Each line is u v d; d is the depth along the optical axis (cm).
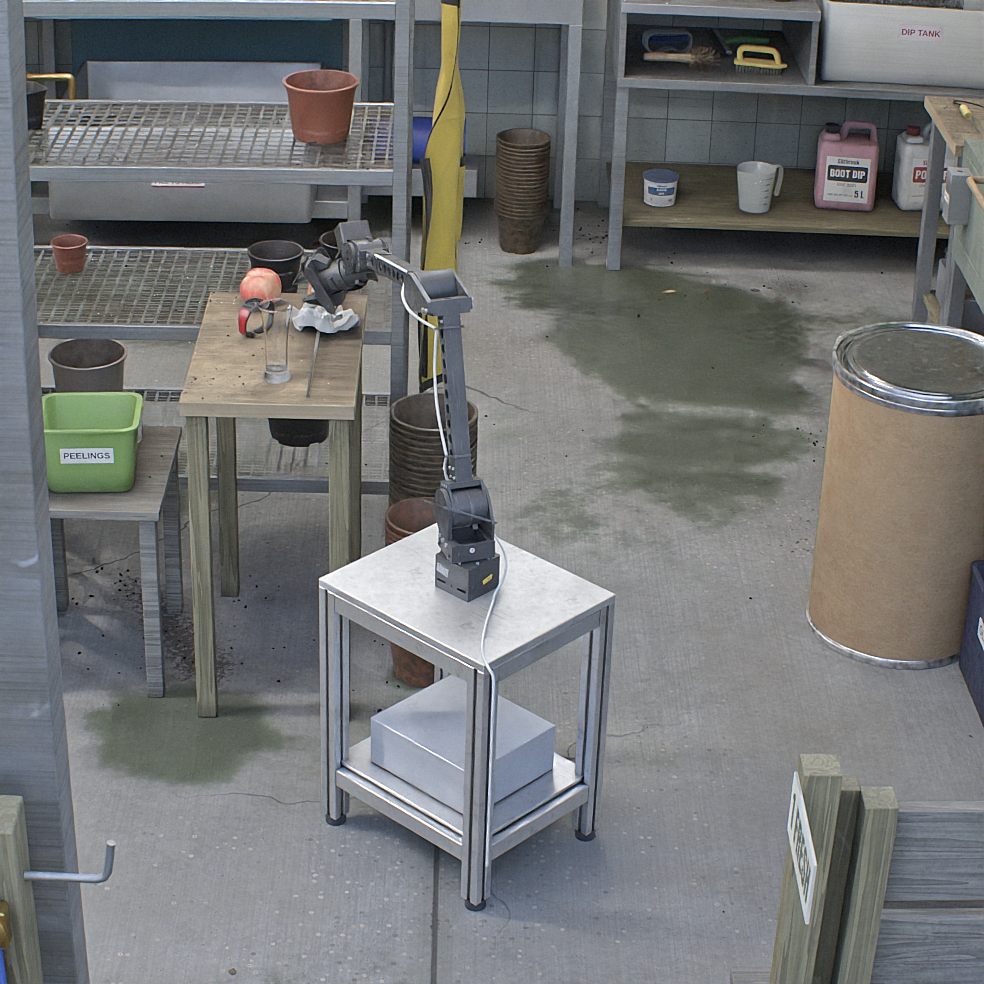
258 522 540.4
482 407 601.3
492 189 745.1
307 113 483.2
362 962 395.0
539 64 724.7
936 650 487.9
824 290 683.6
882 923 293.6
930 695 479.2
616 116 668.8
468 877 406.6
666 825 435.0
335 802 427.9
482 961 396.4
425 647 392.9
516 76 726.6
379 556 415.7
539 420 595.2
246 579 515.8
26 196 259.7
